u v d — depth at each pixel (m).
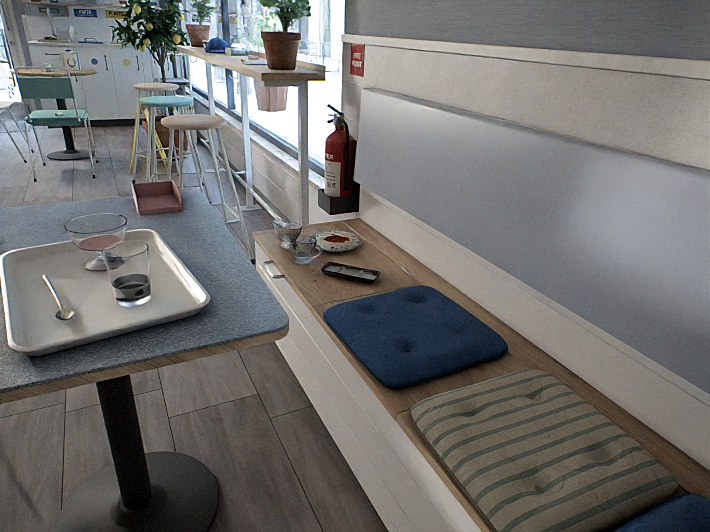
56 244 1.028
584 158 1.088
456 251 1.576
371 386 1.169
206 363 1.936
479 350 1.238
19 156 4.599
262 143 3.419
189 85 5.308
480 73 1.409
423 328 1.302
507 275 1.383
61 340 0.757
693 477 0.949
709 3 0.878
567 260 1.154
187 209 1.309
